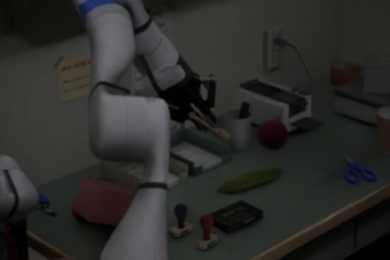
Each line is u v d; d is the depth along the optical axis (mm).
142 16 1524
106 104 1259
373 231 2337
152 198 1248
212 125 1703
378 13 2875
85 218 2004
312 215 2128
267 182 2281
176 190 2243
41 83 2197
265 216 2124
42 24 2150
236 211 2109
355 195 2217
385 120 2365
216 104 2664
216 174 2322
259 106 2537
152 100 1285
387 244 3119
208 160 2385
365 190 2240
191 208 2160
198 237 2039
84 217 2007
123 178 2257
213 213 2100
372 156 2415
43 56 2178
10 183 1429
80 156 2352
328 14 2918
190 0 2468
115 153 1262
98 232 2060
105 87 1297
